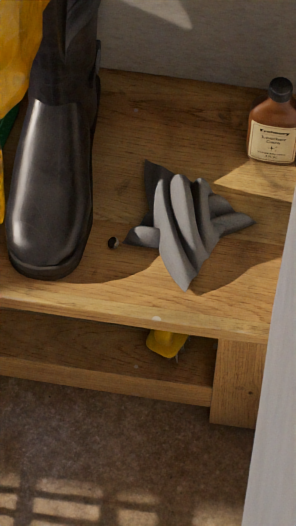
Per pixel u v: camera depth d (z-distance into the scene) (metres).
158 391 1.910
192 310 1.582
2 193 1.161
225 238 1.628
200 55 1.695
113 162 1.682
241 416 1.944
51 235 1.570
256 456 0.746
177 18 1.635
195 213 1.605
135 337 1.906
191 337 1.906
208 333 1.586
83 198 1.596
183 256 1.579
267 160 1.668
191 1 1.600
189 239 1.579
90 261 1.615
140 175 1.673
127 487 1.943
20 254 1.576
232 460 1.961
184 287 1.586
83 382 1.928
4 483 1.947
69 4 0.975
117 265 1.612
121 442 1.977
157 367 1.883
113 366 1.885
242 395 1.871
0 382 2.025
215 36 1.654
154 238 1.607
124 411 2.001
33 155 1.595
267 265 1.610
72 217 1.581
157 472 1.953
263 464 0.603
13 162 1.684
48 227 1.572
